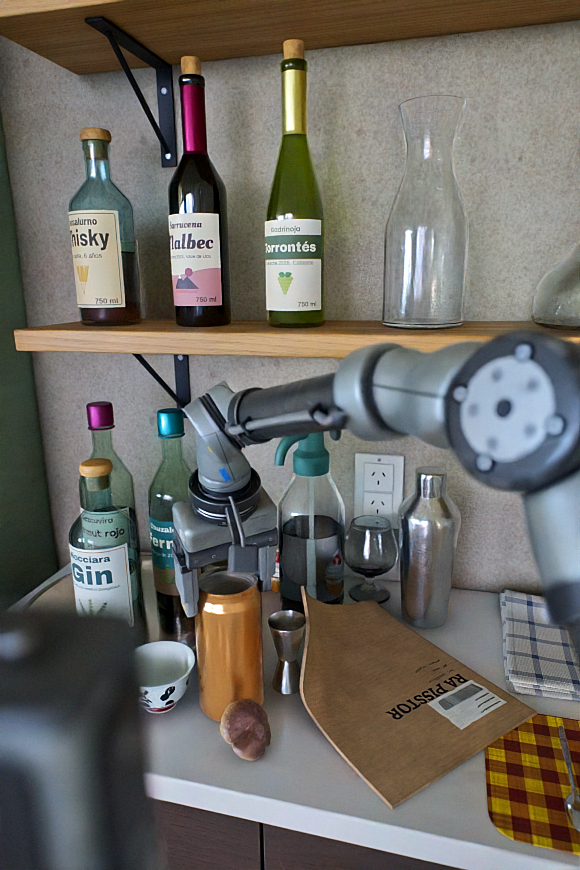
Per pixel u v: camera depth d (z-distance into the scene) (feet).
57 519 3.671
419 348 2.184
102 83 2.927
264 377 3.095
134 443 3.395
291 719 2.203
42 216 3.187
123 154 2.989
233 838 2.013
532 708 2.244
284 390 1.447
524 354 0.866
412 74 2.575
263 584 2.174
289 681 2.331
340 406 1.221
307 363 3.017
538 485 0.847
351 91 2.653
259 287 2.982
